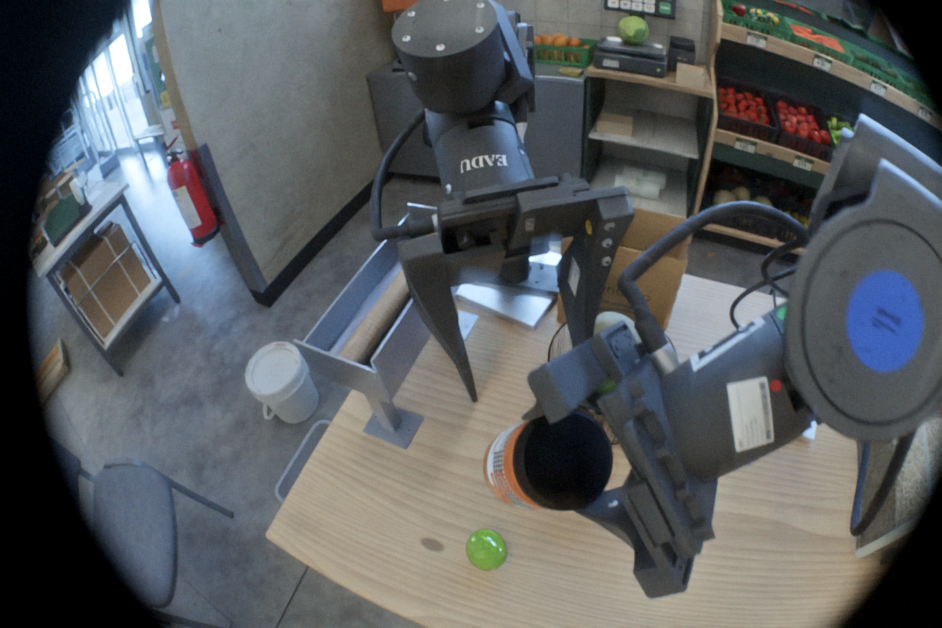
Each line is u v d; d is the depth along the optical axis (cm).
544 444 24.4
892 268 6.7
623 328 23.6
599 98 225.4
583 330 27.0
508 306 77.6
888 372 6.5
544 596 44.0
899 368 6.3
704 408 15.0
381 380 45.4
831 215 12.2
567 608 42.5
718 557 44.4
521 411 64.3
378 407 57.0
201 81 125.1
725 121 168.3
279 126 177.8
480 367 70.5
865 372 6.9
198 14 107.6
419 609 42.9
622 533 18.9
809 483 49.0
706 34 190.9
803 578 38.2
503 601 43.8
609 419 15.2
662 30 200.6
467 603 43.7
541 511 52.7
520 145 25.8
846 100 171.2
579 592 43.9
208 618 90.0
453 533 50.9
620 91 237.8
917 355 6.0
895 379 6.4
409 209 66.4
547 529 50.8
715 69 202.2
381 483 56.3
